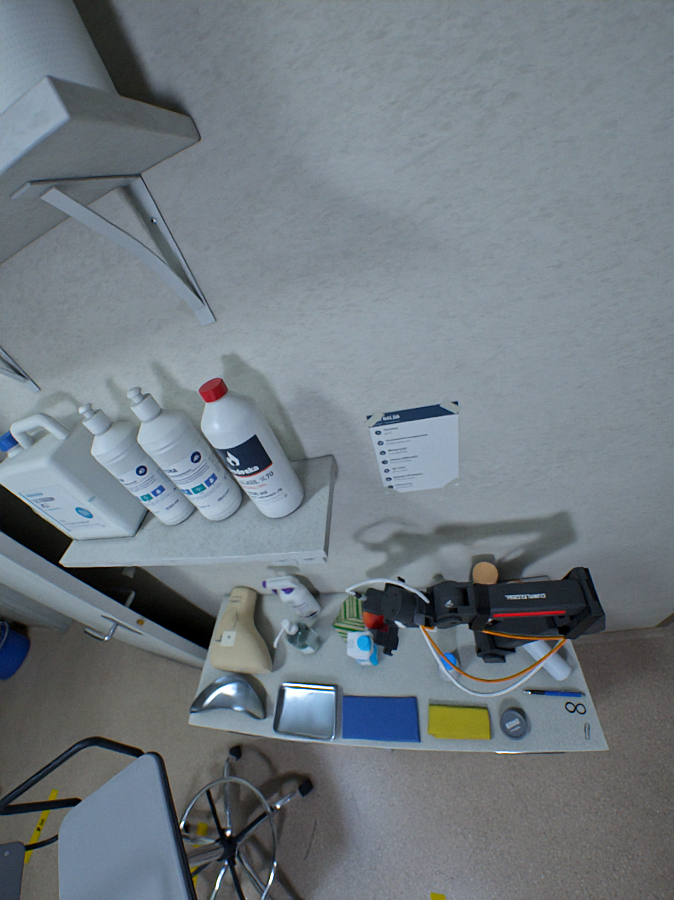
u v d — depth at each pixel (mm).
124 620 873
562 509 657
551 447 539
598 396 458
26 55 163
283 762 1301
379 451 583
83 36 182
